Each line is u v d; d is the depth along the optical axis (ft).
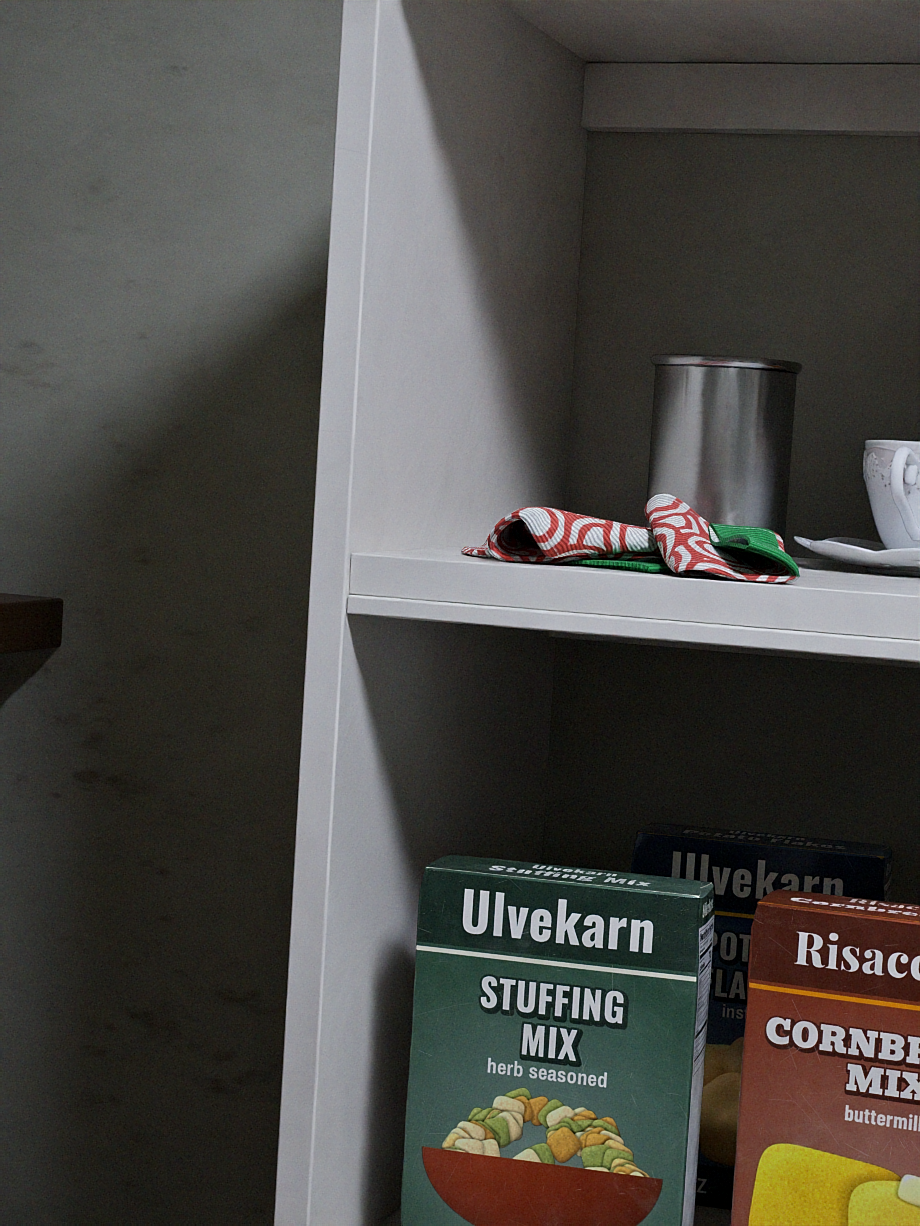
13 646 4.715
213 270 4.774
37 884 4.965
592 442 4.539
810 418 4.403
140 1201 4.922
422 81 3.594
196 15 4.761
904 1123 3.361
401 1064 3.872
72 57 4.853
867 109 4.283
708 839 3.985
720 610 3.287
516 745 4.370
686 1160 3.476
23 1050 4.994
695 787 4.505
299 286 4.716
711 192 4.443
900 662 4.309
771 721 4.453
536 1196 3.523
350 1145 3.664
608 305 4.517
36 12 4.874
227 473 4.784
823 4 3.777
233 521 4.785
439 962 3.545
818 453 4.402
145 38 4.799
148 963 4.891
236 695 4.800
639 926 3.465
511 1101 3.526
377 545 3.566
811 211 4.385
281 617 4.761
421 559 3.424
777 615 3.262
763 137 4.407
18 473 4.936
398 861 3.776
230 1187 4.855
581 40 4.231
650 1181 3.479
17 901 4.982
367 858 3.634
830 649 3.234
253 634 4.782
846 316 4.374
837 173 4.367
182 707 4.840
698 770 4.502
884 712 4.384
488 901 3.521
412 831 3.832
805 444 4.408
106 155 4.838
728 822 4.488
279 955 4.796
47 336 4.900
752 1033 3.432
